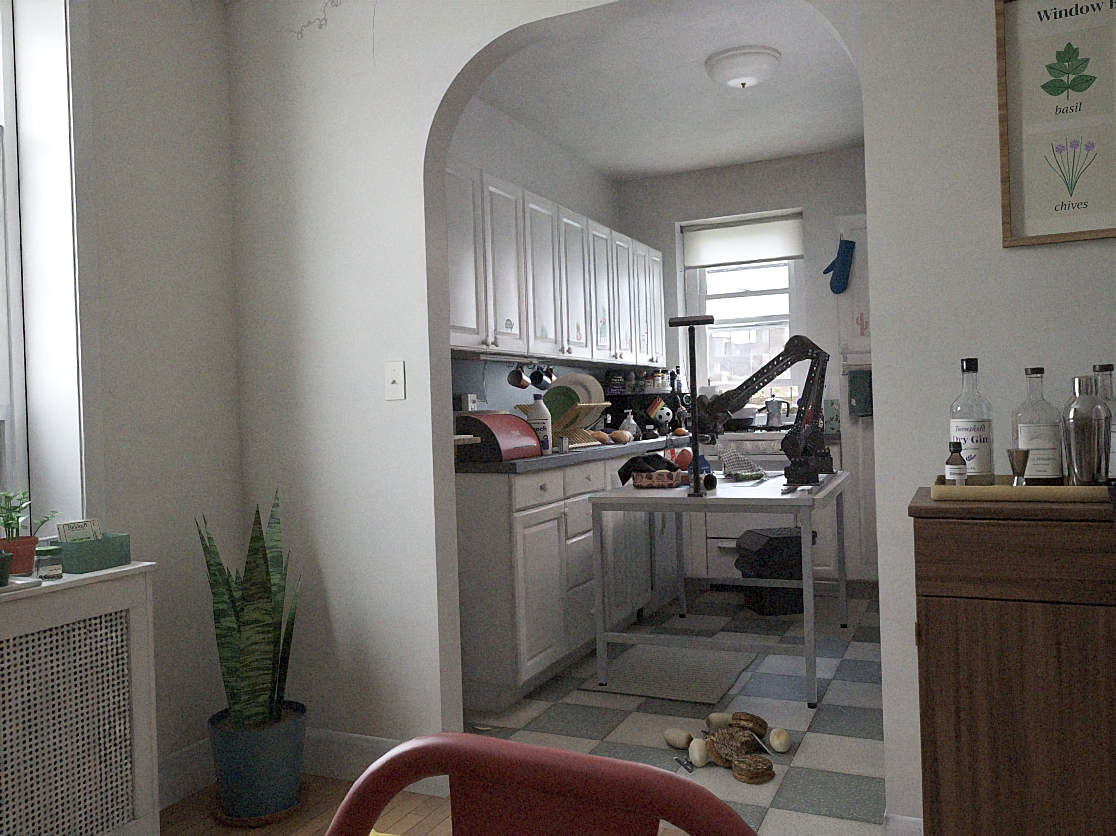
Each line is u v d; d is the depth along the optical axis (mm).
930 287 2039
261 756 2451
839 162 5530
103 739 2153
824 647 4031
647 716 3215
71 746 2077
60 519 2417
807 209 5615
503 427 3430
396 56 2632
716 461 5227
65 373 2399
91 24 2452
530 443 3546
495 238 3829
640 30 3669
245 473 2901
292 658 2832
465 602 3363
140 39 2598
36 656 2006
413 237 2618
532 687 3552
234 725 2536
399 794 2628
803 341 3486
